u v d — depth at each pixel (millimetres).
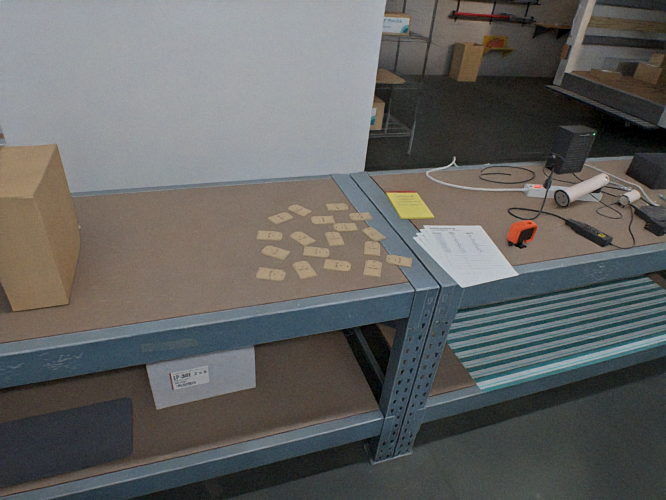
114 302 1127
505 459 1826
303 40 1661
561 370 1855
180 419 1526
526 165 2147
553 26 7698
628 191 1833
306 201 1655
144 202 1554
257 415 1565
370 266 1343
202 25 1524
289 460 1751
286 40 1641
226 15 1531
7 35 1358
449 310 1367
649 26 6292
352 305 1223
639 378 2254
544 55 8288
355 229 1513
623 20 6097
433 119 5610
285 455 1532
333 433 1550
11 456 1358
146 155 1705
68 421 1476
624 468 1827
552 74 8582
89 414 1505
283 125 1820
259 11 1558
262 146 1840
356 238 1472
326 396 1656
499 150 4877
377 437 1700
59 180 1137
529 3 7607
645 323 2152
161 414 1535
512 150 4914
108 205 1518
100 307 1108
